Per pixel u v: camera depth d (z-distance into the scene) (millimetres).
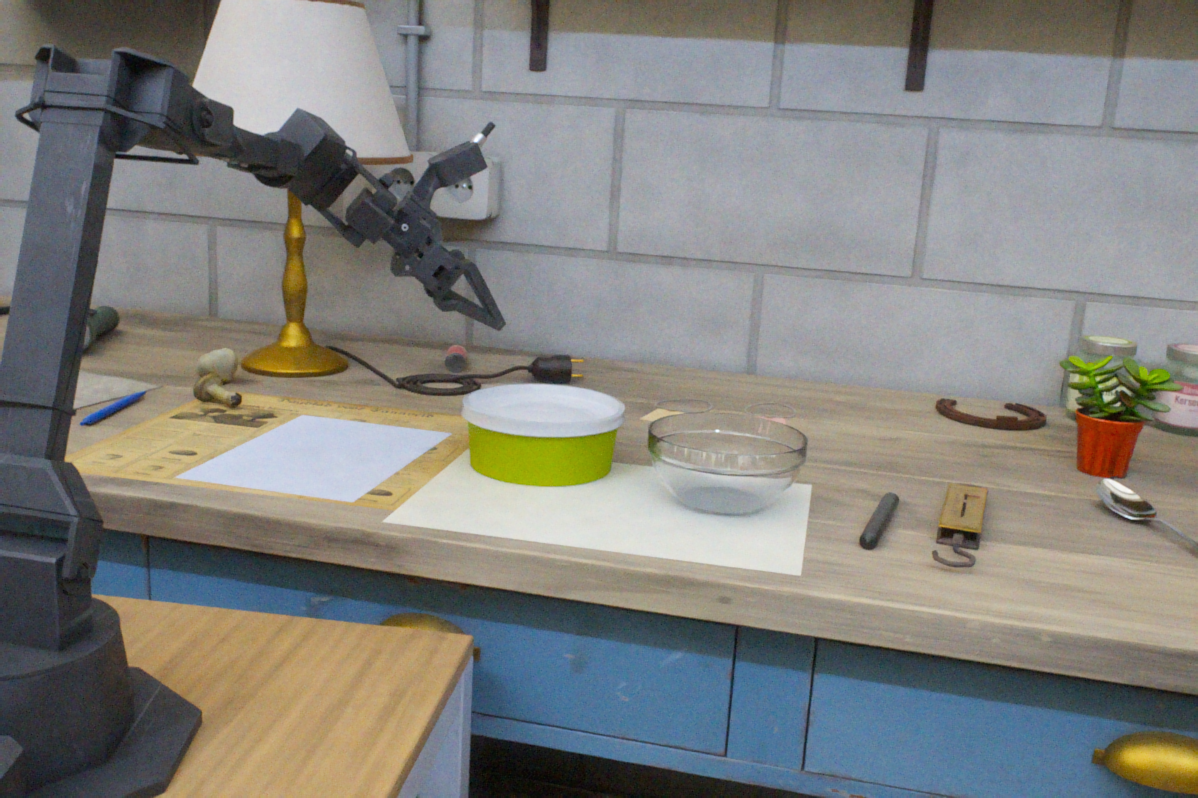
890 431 1362
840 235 1557
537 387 1212
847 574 927
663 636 961
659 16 1552
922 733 927
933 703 920
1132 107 1442
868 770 944
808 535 1008
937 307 1547
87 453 1113
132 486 1031
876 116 1517
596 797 1818
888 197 1532
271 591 1040
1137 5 1418
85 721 720
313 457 1140
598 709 989
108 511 1020
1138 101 1440
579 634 979
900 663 919
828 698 939
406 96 1634
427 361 1580
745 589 899
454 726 945
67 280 733
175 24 1714
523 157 1635
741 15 1528
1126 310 1493
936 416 1444
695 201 1592
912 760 933
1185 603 909
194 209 1768
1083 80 1450
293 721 816
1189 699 873
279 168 970
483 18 1608
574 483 1100
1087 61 1444
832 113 1528
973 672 907
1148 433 1422
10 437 728
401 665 904
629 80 1579
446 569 955
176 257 1793
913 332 1561
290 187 1023
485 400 1181
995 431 1389
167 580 1063
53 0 1751
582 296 1657
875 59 1501
